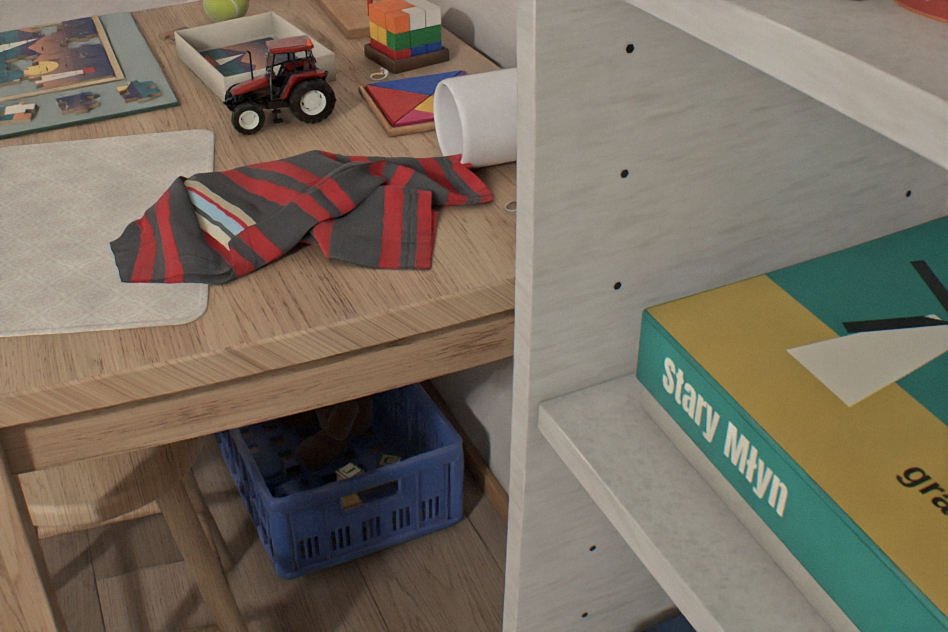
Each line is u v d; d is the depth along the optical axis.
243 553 1.498
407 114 1.120
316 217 0.901
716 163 0.512
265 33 1.421
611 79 0.474
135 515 1.345
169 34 1.454
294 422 1.723
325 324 0.791
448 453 1.450
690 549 0.420
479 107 0.966
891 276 0.494
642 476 0.467
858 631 0.348
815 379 0.429
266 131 1.135
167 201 0.920
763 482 0.403
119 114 1.199
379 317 0.800
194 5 1.590
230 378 0.779
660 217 0.512
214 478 1.661
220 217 0.916
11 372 0.753
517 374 0.534
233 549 1.507
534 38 0.455
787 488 0.386
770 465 0.397
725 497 0.441
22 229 0.960
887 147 0.551
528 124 0.475
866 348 0.443
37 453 0.798
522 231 0.501
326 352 0.796
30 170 1.080
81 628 1.366
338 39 1.397
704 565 0.410
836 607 0.362
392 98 1.164
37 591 0.821
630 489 0.460
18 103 1.236
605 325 0.525
